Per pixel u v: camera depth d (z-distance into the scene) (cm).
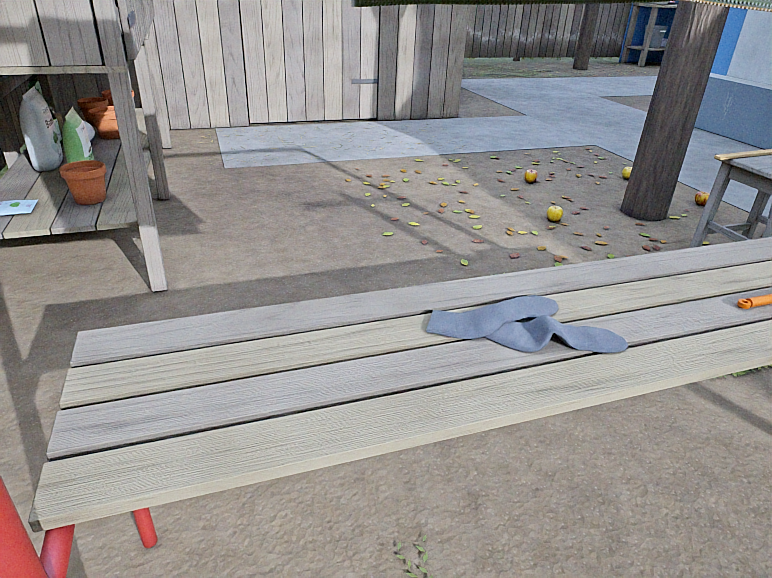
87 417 65.7
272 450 62.4
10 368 147.1
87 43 143.5
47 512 54.2
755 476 123.9
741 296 97.5
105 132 252.4
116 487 57.2
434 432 66.0
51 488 56.7
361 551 104.5
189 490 57.9
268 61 362.4
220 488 59.2
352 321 86.3
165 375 73.0
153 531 102.4
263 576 99.4
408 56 390.0
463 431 67.5
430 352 79.6
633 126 421.8
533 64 710.2
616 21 743.4
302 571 100.5
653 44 728.9
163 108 315.3
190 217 239.5
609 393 73.4
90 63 145.9
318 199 263.8
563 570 102.5
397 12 373.0
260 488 116.3
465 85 551.6
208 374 73.5
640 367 78.4
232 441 63.4
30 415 132.2
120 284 187.6
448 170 310.3
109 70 148.0
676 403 144.7
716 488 120.6
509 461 125.3
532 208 263.8
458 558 103.9
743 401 146.3
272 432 64.8
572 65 716.5
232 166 301.3
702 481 122.1
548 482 120.4
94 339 79.3
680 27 219.3
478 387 73.3
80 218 175.4
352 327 84.5
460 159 329.8
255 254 210.9
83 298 179.0
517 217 253.2
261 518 109.9
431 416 68.2
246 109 372.9
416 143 354.7
